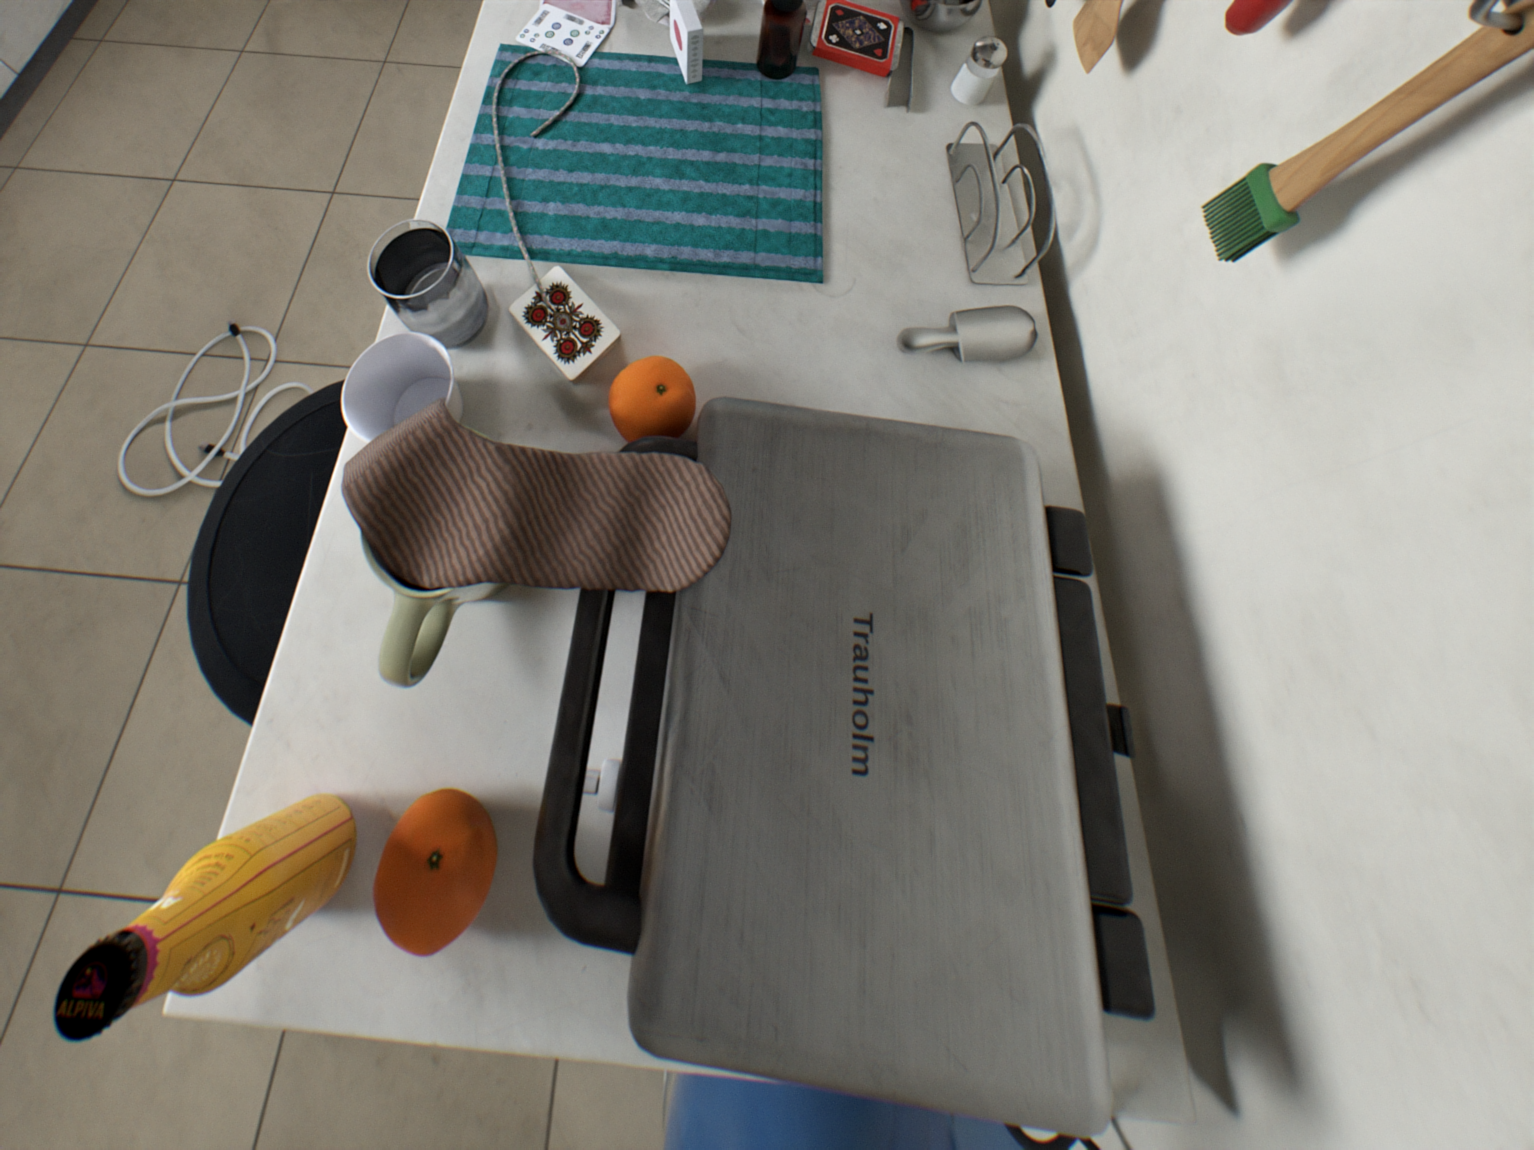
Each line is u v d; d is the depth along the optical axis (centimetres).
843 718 43.9
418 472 50.3
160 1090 89.9
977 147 79.2
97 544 120.9
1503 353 32.8
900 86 83.9
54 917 97.7
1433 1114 33.4
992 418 64.4
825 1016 37.4
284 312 142.6
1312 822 40.7
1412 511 36.4
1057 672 45.5
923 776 42.5
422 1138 88.4
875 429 52.9
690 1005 37.5
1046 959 38.6
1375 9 40.6
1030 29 86.3
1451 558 34.4
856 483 50.8
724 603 46.9
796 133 79.6
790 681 44.8
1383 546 37.8
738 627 46.2
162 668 112.3
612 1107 90.0
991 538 49.2
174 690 110.9
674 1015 37.3
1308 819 41.0
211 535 80.3
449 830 46.2
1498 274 33.2
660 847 40.8
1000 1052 36.8
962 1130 82.6
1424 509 35.8
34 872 100.0
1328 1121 38.5
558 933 46.8
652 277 70.8
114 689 110.8
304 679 53.5
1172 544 54.2
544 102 81.1
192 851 101.5
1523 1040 30.1
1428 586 35.3
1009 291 70.8
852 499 50.3
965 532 49.3
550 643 55.0
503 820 49.6
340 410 87.1
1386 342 38.4
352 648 54.5
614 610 56.2
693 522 49.2
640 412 59.5
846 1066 36.6
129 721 108.8
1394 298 38.2
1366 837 37.5
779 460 51.5
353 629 55.2
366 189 157.5
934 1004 37.7
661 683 50.2
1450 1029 32.9
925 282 71.1
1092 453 66.1
